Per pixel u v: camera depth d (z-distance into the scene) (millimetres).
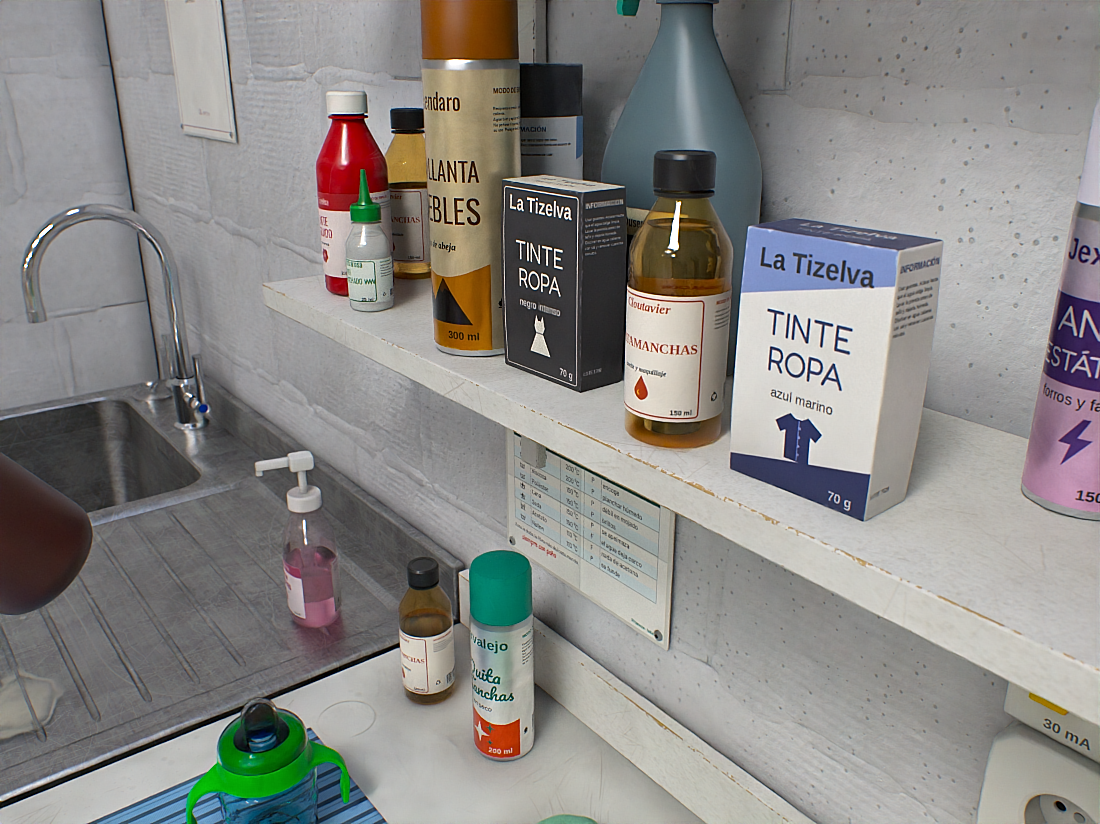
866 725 606
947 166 483
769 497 404
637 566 753
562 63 634
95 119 1635
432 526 1038
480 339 585
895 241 358
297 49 1044
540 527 854
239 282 1357
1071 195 438
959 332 497
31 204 1612
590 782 776
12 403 1681
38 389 1701
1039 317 462
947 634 330
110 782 778
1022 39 440
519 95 557
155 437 1529
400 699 877
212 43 1226
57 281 1670
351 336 665
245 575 1099
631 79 645
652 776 777
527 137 616
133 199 1704
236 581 1087
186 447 1441
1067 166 437
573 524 811
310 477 1256
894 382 364
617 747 809
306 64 1034
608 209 502
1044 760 463
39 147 1596
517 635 758
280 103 1111
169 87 1414
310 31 1010
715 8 578
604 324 523
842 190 535
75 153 1631
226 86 1220
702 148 502
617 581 779
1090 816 451
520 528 882
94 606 1033
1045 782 465
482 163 548
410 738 827
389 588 1060
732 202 508
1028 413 477
